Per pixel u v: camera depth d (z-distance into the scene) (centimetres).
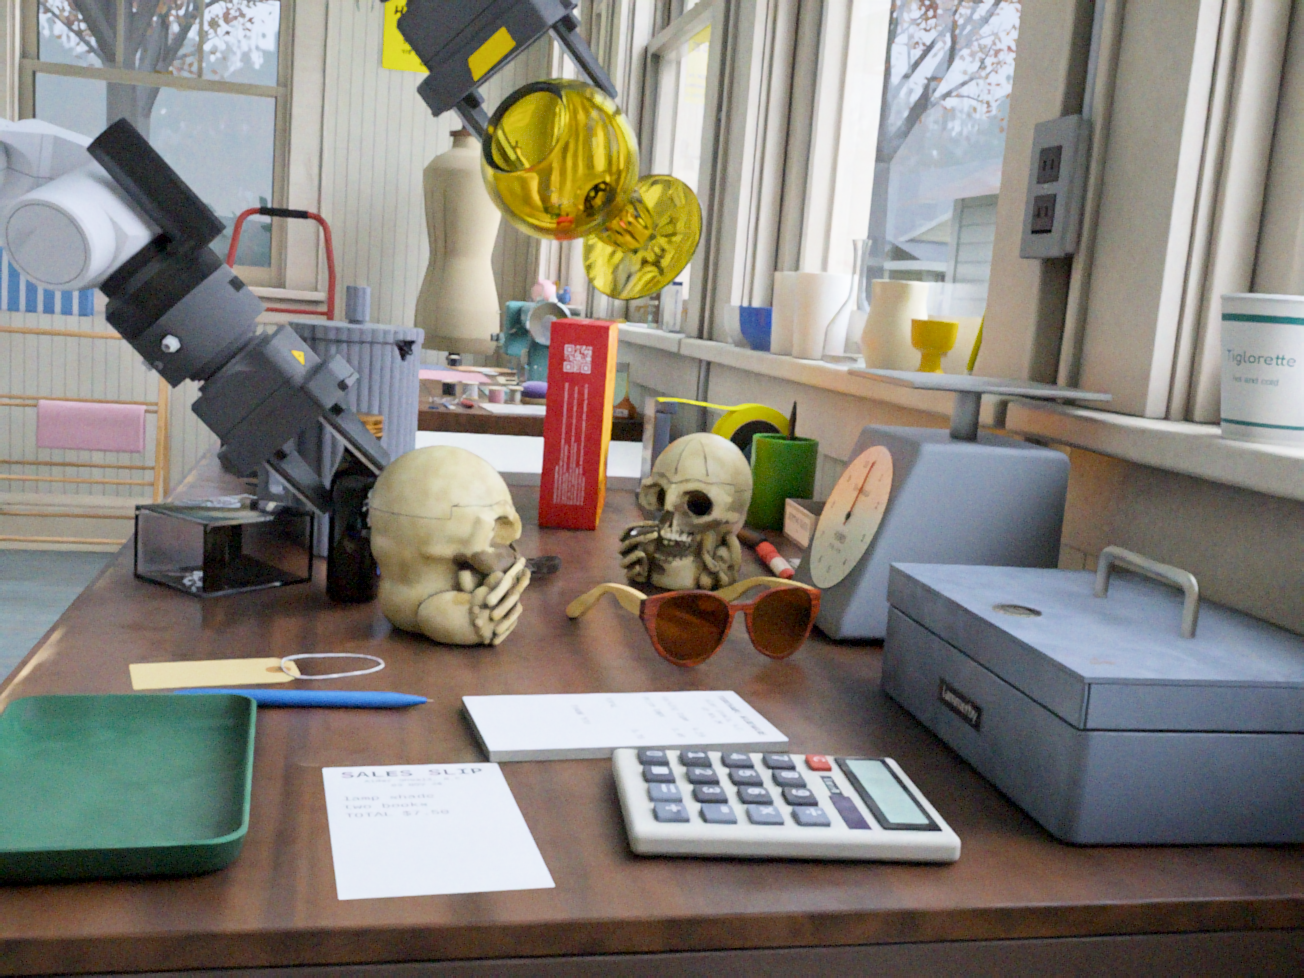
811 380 156.3
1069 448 111.5
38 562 413.5
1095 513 104.2
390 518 86.8
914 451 93.9
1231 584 87.8
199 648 82.4
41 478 384.8
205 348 88.1
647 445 152.4
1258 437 81.6
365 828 57.3
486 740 67.7
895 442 97.9
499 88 441.8
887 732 76.3
